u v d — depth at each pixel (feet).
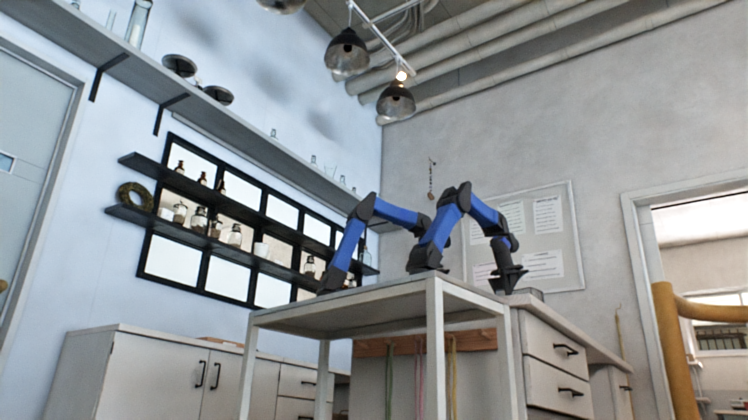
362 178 15.940
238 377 8.875
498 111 15.183
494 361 5.056
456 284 4.124
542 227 13.132
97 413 6.880
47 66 8.701
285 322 5.630
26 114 8.458
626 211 12.159
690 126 12.075
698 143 11.851
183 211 9.717
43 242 7.978
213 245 10.179
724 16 12.552
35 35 8.557
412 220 6.254
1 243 7.803
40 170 8.455
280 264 11.617
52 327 7.872
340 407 12.516
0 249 7.777
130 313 8.916
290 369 9.924
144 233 9.428
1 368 7.245
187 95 9.889
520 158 14.233
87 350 7.497
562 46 14.747
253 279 11.295
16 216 8.035
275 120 13.055
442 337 3.807
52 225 8.159
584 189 12.936
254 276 11.319
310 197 13.565
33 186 8.319
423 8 13.566
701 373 18.806
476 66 16.241
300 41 14.653
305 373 10.243
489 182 14.509
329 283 5.483
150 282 9.334
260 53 13.106
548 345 5.519
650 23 13.121
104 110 9.273
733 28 12.340
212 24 11.917
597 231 12.403
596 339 11.598
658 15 13.032
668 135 12.276
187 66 10.136
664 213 17.945
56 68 8.737
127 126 9.584
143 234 9.408
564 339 6.079
